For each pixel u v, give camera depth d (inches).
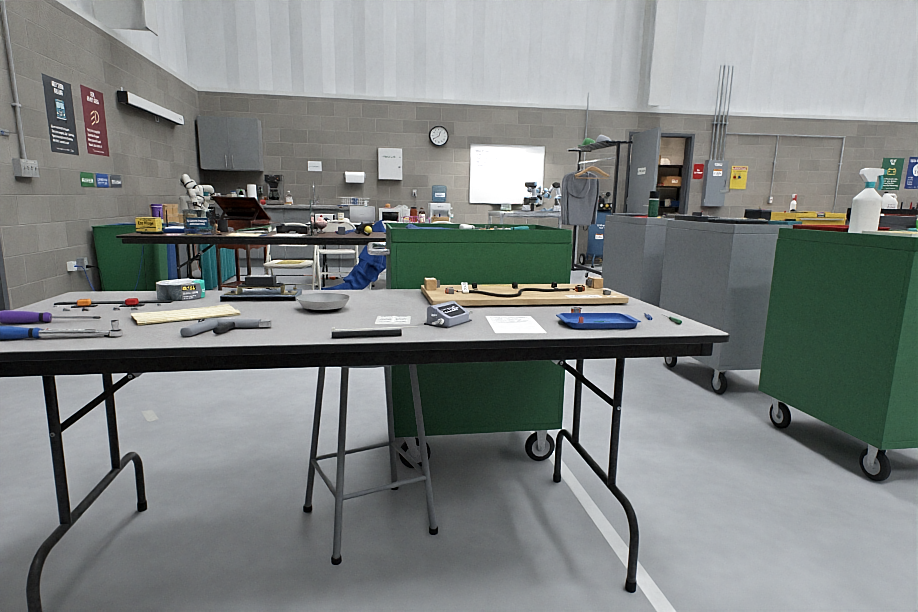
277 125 335.64
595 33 359.81
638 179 360.32
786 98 390.19
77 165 188.06
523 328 56.58
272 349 48.60
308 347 49.07
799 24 381.22
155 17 220.30
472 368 85.67
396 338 51.72
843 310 91.25
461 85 353.94
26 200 159.74
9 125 153.02
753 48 378.14
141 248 196.22
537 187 336.15
